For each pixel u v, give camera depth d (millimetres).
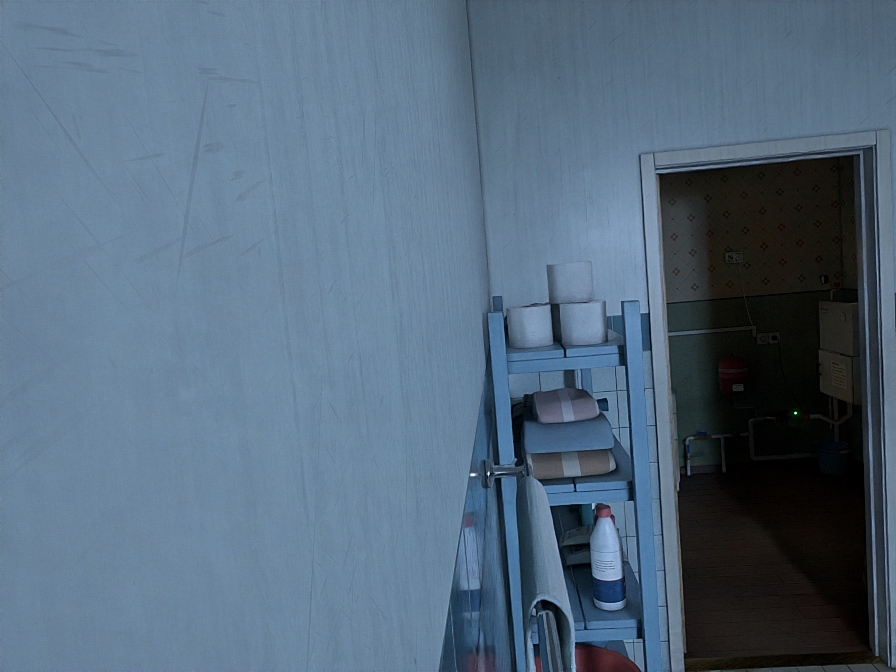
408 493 314
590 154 2601
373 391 253
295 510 154
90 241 85
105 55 92
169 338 103
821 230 5096
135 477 91
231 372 125
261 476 135
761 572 3598
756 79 2533
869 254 2611
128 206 94
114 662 83
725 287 5185
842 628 3012
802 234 5108
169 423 101
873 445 2693
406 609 285
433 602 369
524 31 2573
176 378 104
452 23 1218
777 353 5206
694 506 4622
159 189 104
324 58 218
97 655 80
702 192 5128
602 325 1613
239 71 141
